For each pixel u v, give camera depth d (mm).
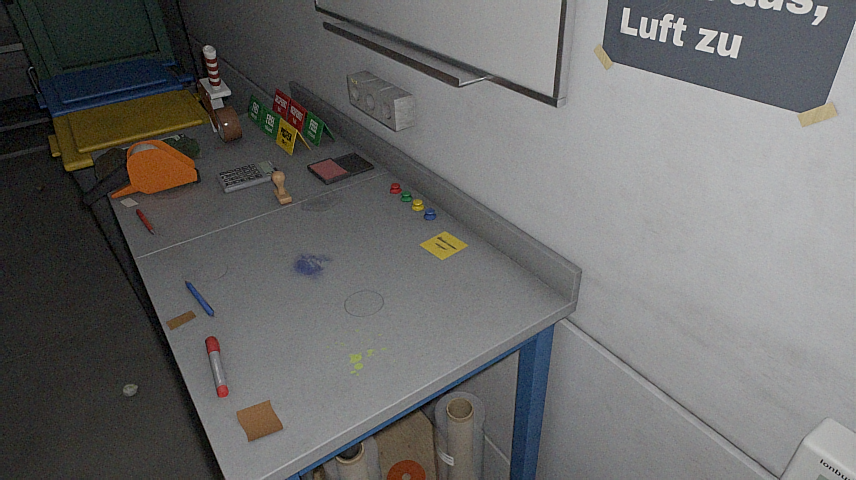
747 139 657
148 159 1351
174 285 1095
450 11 1015
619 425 1055
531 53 881
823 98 574
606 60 782
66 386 2124
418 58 1093
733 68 639
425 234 1212
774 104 616
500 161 1074
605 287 952
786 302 688
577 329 1066
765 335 729
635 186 821
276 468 758
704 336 813
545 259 1032
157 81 2266
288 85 1936
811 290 657
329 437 796
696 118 702
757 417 785
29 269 2753
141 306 2494
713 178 711
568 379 1143
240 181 1414
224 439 799
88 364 2214
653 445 994
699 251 768
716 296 771
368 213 1291
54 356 2256
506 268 1104
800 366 703
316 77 1698
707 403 853
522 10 865
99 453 1876
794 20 571
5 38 3550
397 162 1399
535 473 1343
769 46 599
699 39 661
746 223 695
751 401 784
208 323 1001
